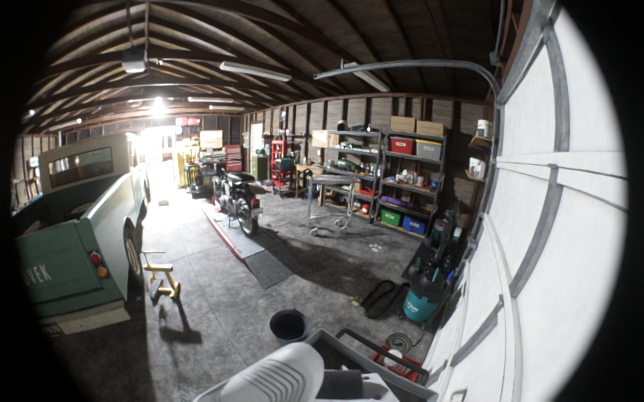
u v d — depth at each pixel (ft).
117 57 2.553
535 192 1.258
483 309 1.823
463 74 6.120
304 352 0.215
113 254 2.317
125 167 5.164
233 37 7.153
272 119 19.595
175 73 11.350
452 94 7.468
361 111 12.323
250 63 7.125
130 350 1.922
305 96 14.737
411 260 7.727
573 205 0.472
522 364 0.376
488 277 2.250
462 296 3.198
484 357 0.990
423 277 4.311
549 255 0.708
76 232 1.261
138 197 6.804
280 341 3.544
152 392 1.274
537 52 0.654
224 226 8.296
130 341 2.165
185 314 3.946
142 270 4.635
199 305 4.458
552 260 0.638
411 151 9.185
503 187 2.783
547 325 0.369
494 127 3.369
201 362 2.699
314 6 5.102
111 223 2.618
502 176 2.971
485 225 3.478
